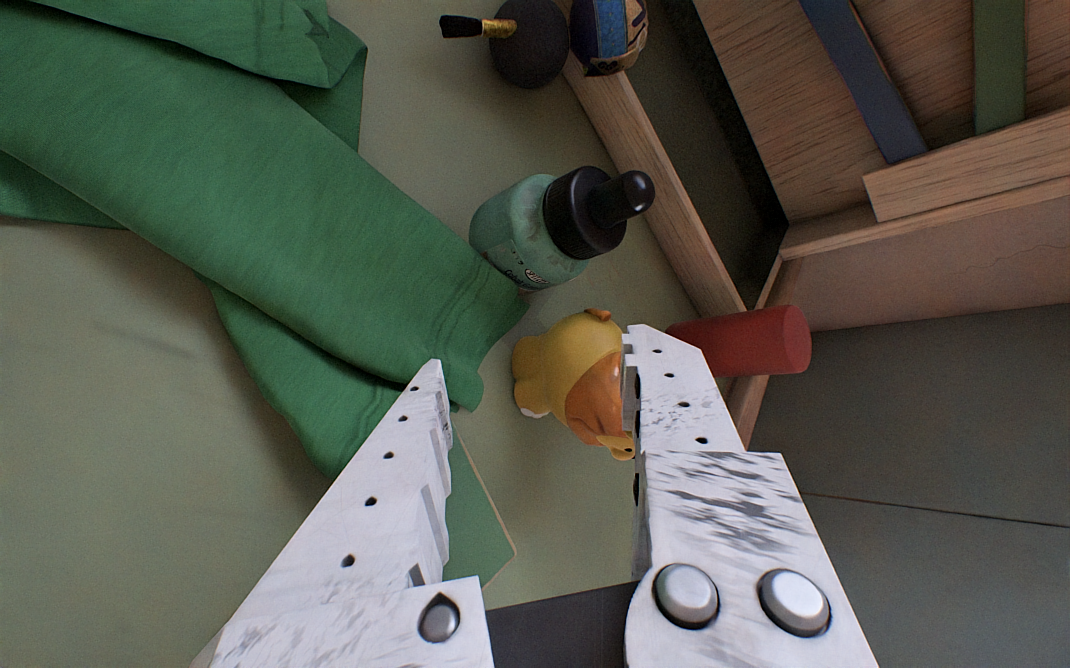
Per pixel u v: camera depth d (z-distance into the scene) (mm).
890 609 350
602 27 218
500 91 247
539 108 265
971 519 359
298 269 158
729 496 55
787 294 418
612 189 176
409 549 62
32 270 128
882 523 394
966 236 436
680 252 321
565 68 277
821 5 273
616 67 234
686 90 361
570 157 277
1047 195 270
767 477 57
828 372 535
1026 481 356
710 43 353
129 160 128
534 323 244
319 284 163
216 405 152
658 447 75
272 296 149
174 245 135
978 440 395
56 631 124
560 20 222
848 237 343
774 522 51
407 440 83
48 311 129
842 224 354
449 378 178
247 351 150
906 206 313
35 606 122
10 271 126
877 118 295
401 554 62
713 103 379
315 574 60
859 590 370
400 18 213
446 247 195
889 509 398
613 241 194
